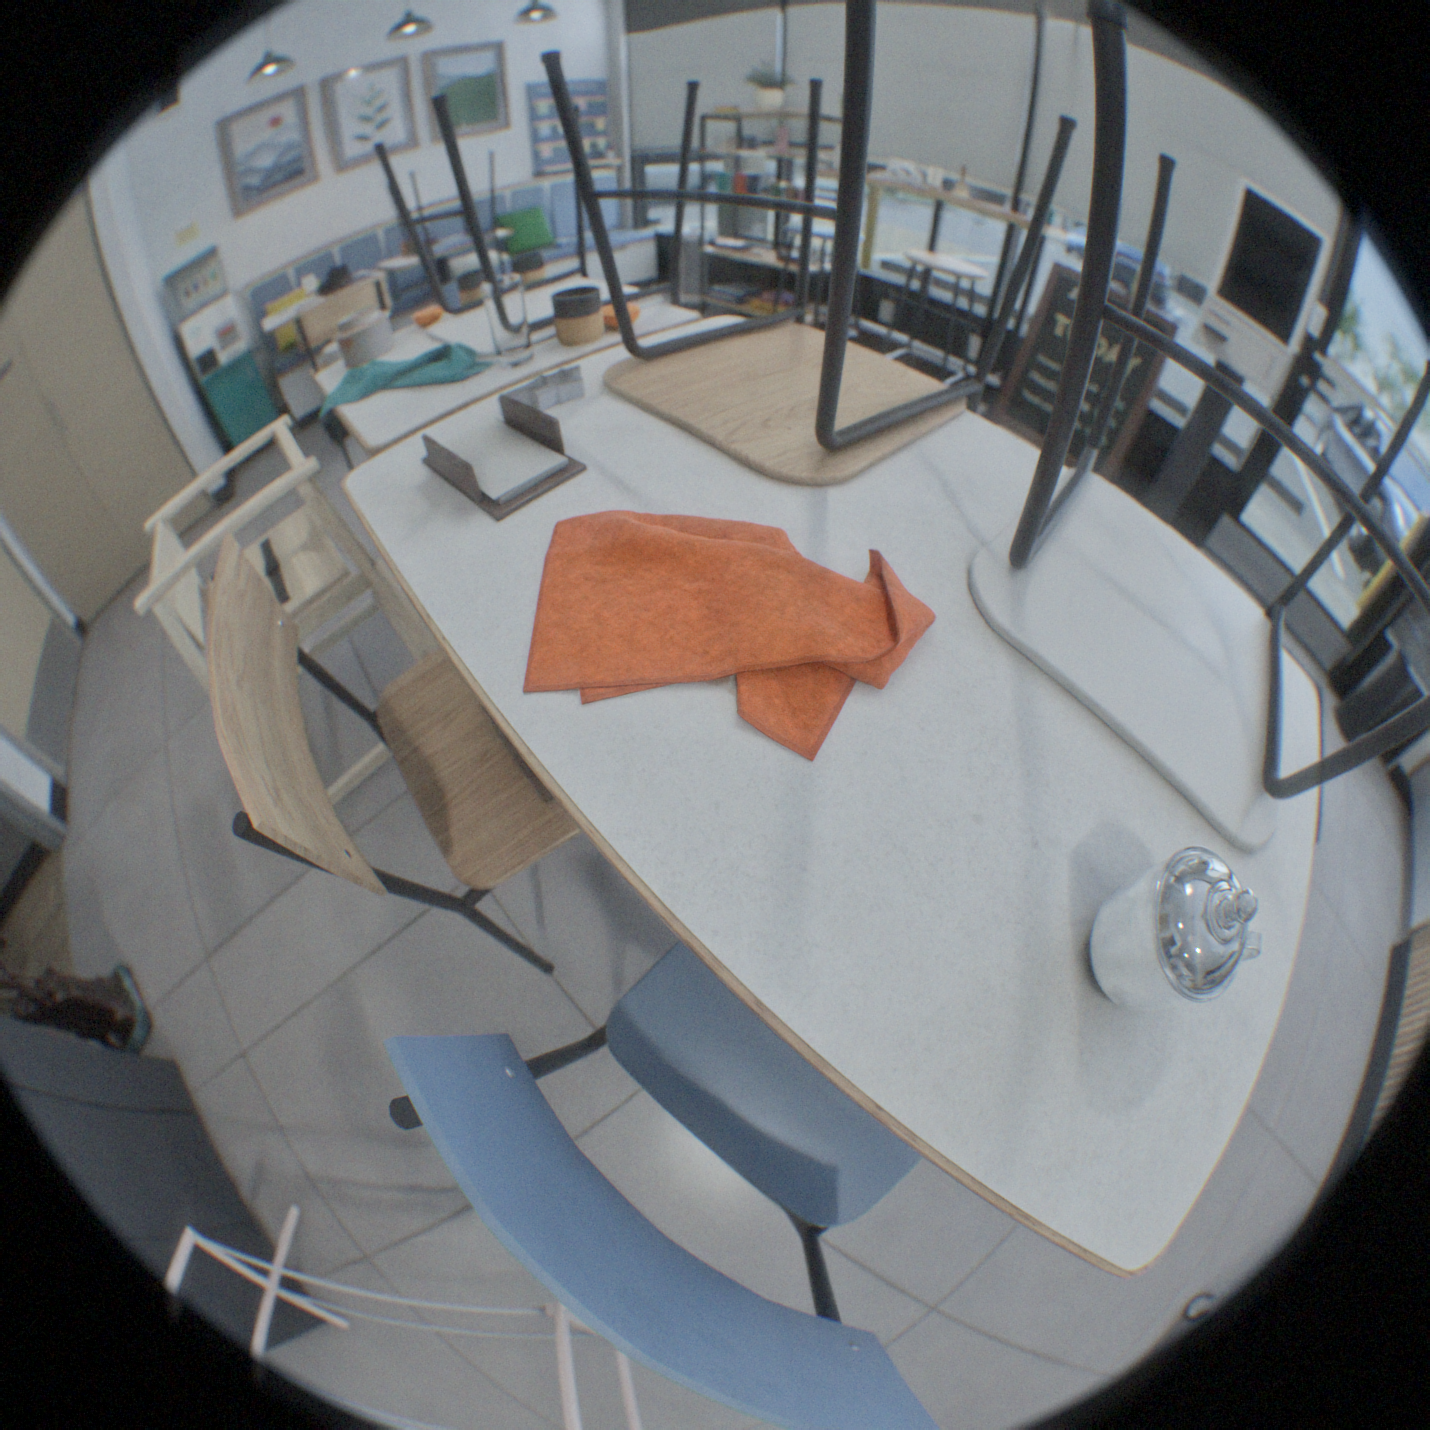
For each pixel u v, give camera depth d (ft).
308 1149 1.973
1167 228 3.001
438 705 2.252
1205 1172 0.429
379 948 2.921
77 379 2.655
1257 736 1.018
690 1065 1.481
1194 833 0.920
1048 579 1.326
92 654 4.450
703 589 1.289
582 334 2.265
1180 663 1.166
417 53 3.585
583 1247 0.549
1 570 2.390
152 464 4.692
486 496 1.535
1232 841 0.876
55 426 2.689
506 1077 0.897
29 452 2.413
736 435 1.679
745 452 1.617
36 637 3.234
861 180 0.770
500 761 2.104
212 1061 2.150
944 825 0.980
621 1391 1.130
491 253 7.534
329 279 5.086
